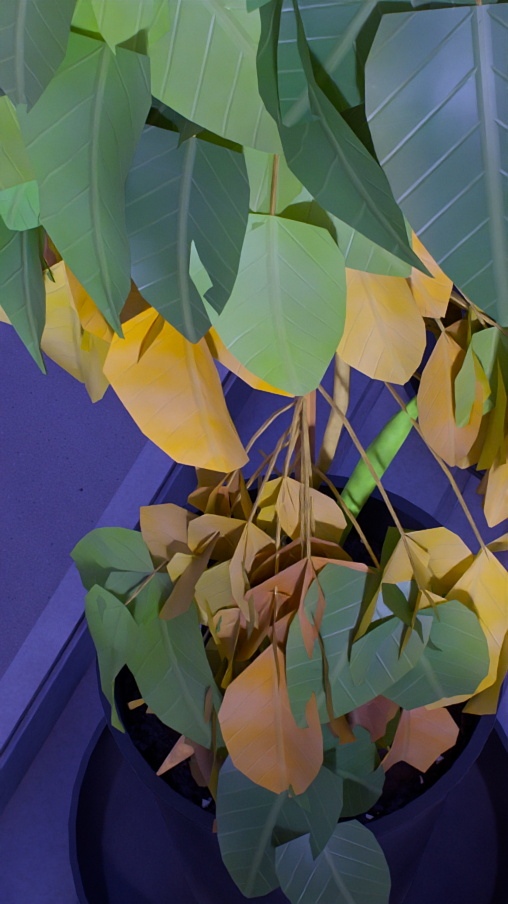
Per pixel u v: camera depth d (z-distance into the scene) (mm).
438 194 362
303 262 412
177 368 483
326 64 363
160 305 426
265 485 615
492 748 1012
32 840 1015
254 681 650
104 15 362
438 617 625
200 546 653
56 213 384
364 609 629
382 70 349
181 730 703
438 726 715
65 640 1018
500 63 350
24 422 2005
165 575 683
